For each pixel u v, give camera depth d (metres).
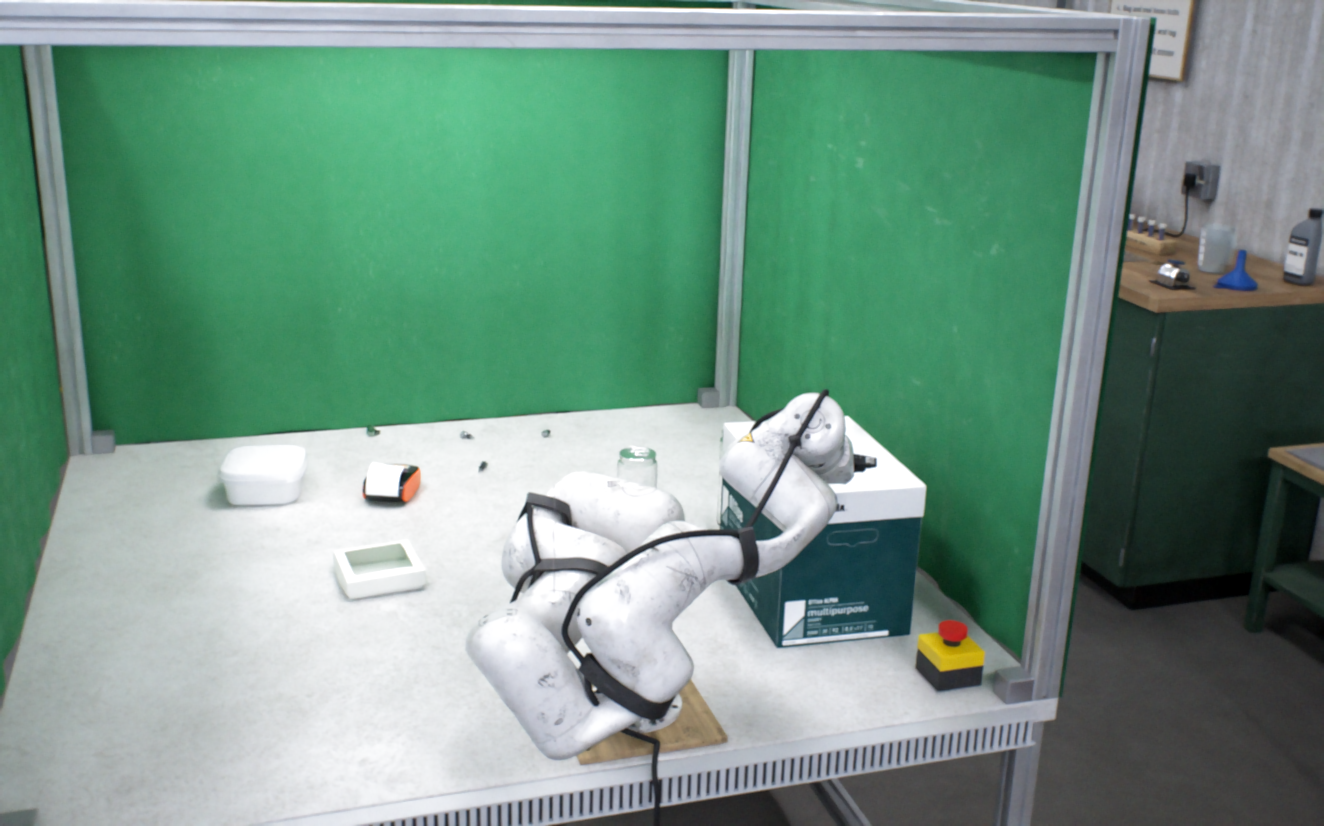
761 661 1.927
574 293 2.853
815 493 1.522
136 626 1.972
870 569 1.961
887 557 1.961
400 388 2.801
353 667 1.879
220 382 2.681
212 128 2.536
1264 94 3.935
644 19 1.399
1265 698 3.318
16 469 2.020
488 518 2.376
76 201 2.505
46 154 2.433
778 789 2.902
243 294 2.646
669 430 2.834
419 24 1.343
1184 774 2.998
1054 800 2.892
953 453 2.090
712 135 2.836
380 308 2.738
